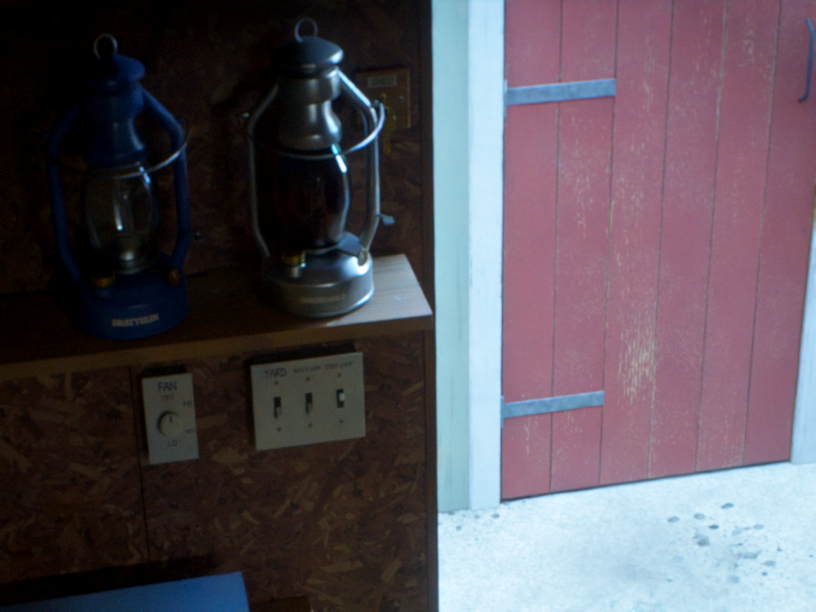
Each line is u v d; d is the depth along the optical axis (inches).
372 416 93.20
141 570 94.11
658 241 169.51
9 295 85.27
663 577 166.95
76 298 80.10
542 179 163.55
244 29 82.08
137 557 93.69
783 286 175.25
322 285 80.89
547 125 161.18
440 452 174.39
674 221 168.93
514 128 160.53
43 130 81.98
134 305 79.14
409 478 95.52
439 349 169.06
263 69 83.17
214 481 92.70
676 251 170.49
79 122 82.22
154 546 93.63
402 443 94.41
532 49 157.46
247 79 83.21
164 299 79.88
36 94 81.14
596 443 178.45
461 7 154.02
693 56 161.54
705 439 181.47
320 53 77.61
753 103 165.20
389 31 83.80
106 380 88.56
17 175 82.66
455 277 165.94
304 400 89.87
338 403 90.42
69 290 85.89
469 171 161.12
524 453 176.92
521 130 160.79
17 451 89.17
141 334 79.80
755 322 176.40
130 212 84.82
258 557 95.51
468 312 167.98
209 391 90.22
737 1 160.10
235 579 89.61
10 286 85.07
